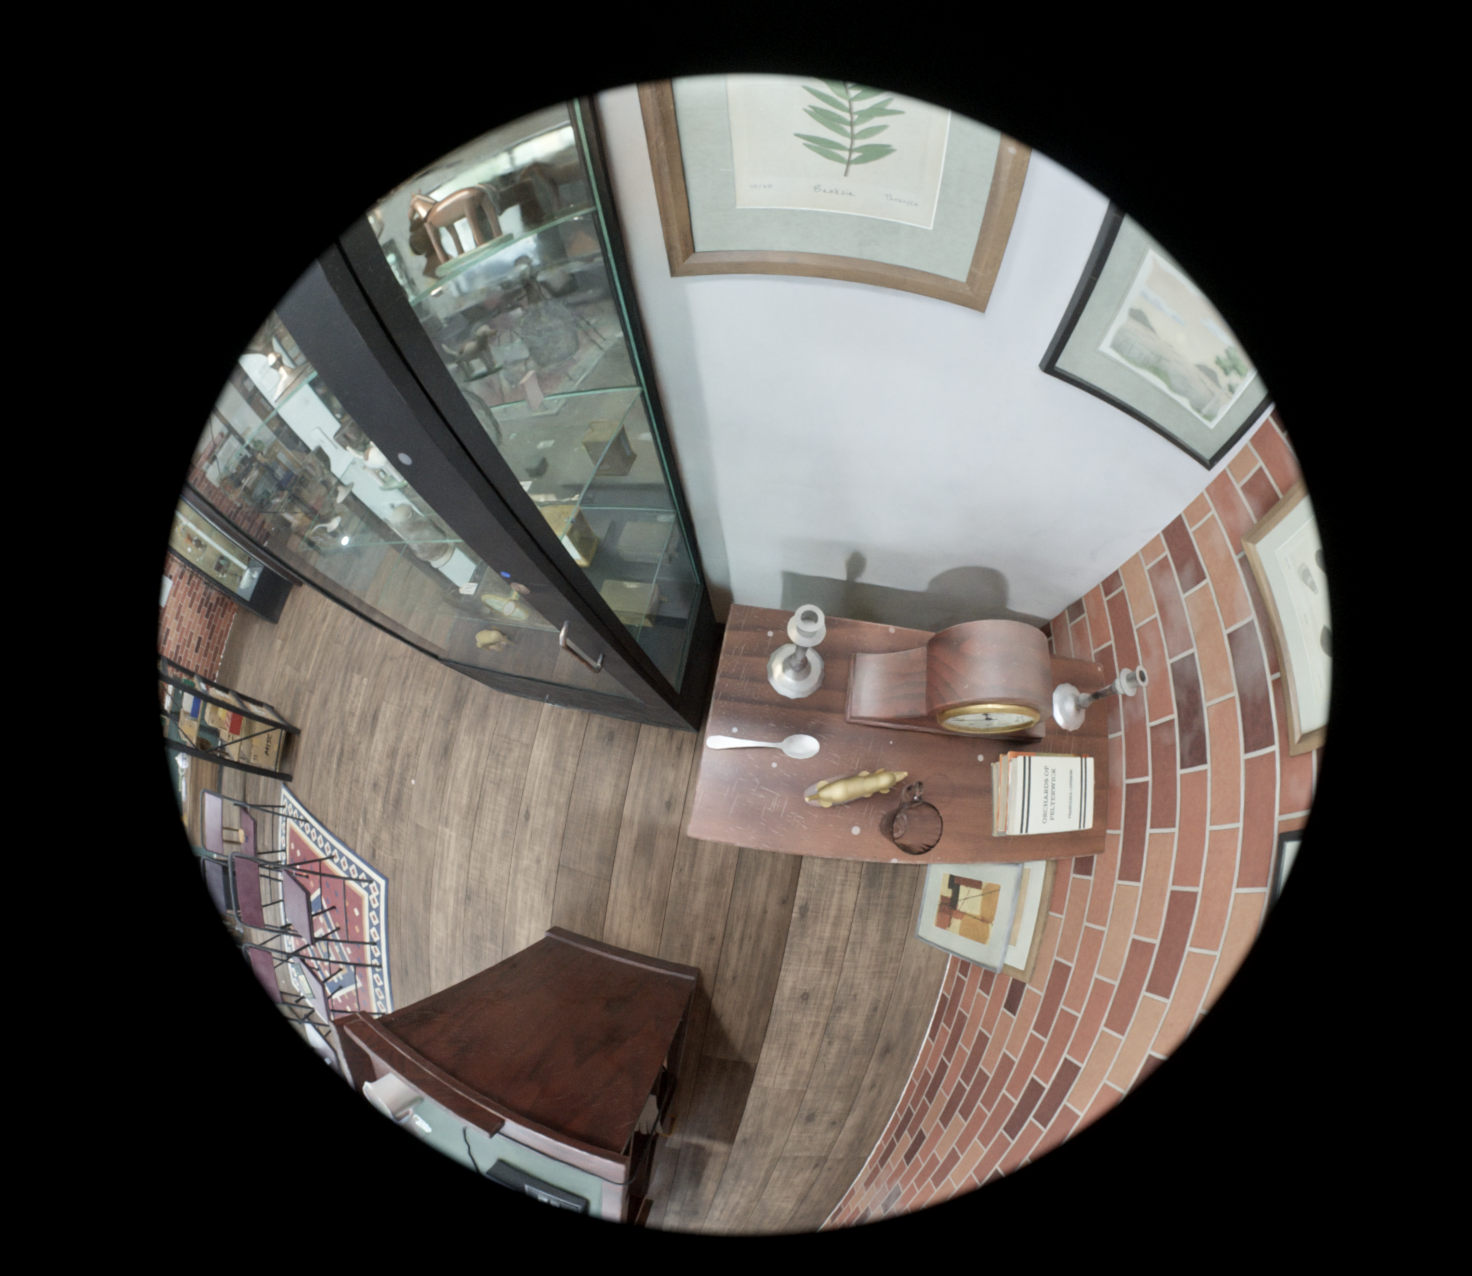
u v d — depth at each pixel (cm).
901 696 60.5
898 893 121.9
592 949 110.4
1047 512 64.0
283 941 90.5
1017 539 74.7
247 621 197.6
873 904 121.1
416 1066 24.5
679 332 46.4
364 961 101.6
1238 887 18.8
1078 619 87.2
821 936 118.0
